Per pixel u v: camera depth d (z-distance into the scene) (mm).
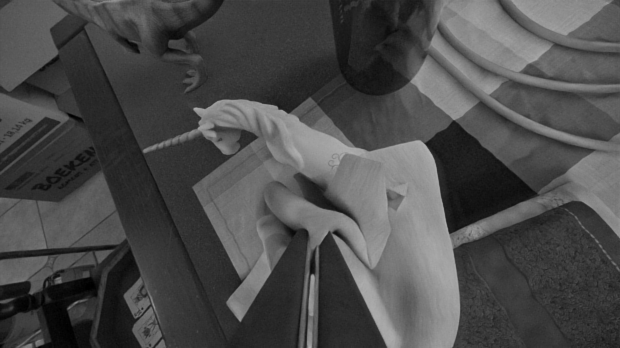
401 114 203
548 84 177
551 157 170
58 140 1007
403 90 208
